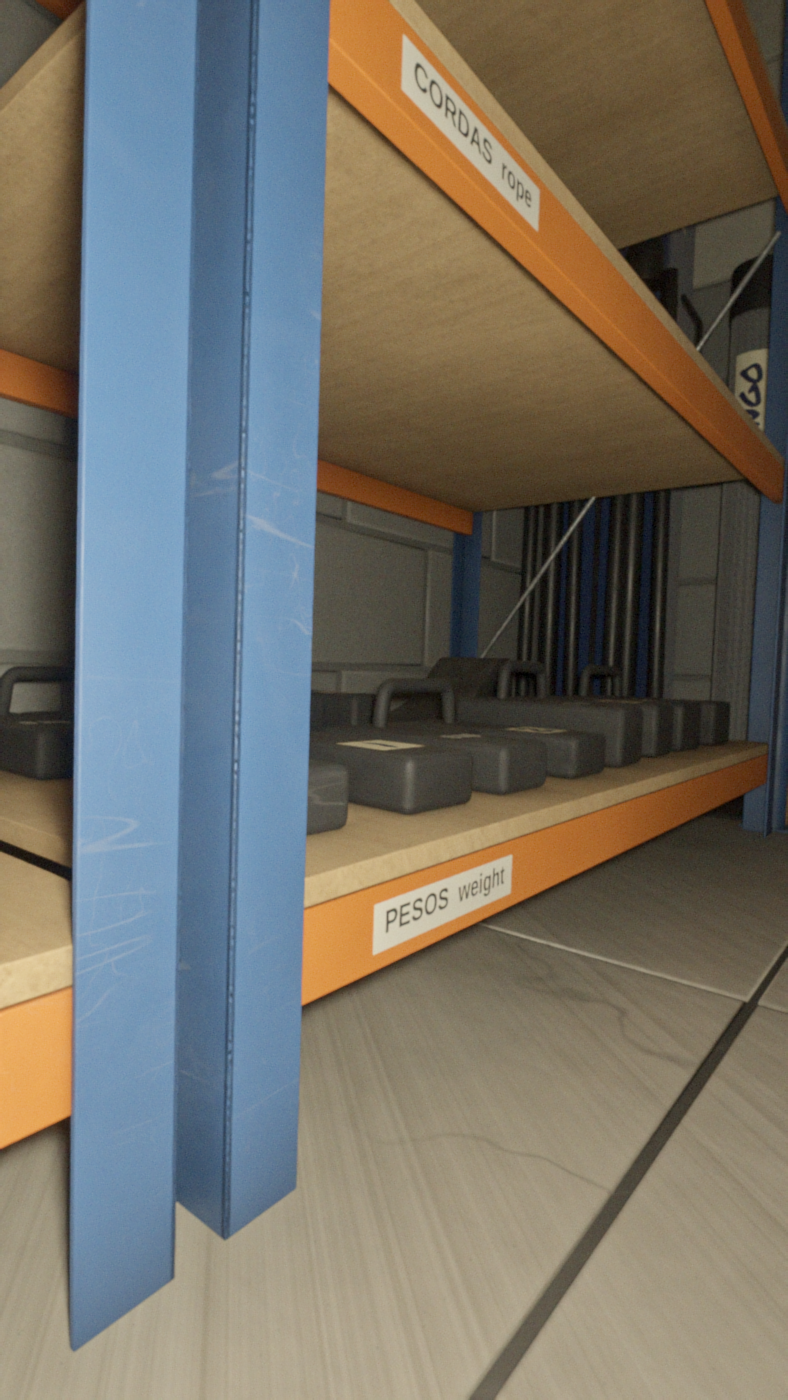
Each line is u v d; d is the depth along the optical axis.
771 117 0.766
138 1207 0.222
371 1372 0.206
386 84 0.287
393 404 0.734
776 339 0.936
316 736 0.491
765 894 0.681
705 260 1.464
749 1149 0.310
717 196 0.936
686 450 0.849
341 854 0.315
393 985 0.460
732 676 1.210
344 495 0.977
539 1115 0.329
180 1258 0.243
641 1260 0.249
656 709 0.716
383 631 1.097
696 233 1.474
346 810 0.359
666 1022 0.422
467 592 1.237
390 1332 0.219
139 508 0.210
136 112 0.202
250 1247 0.249
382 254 0.466
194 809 0.257
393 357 0.622
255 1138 0.259
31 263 0.490
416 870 0.335
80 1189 0.207
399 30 0.292
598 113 0.804
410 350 0.607
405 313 0.544
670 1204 0.276
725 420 0.688
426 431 0.814
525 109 0.802
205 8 0.246
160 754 0.220
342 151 0.373
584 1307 0.229
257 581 0.246
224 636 0.245
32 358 0.647
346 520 1.025
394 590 1.112
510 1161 0.298
